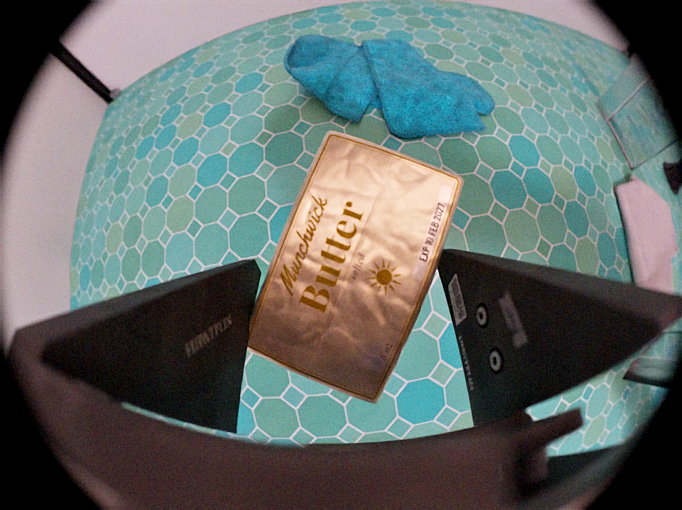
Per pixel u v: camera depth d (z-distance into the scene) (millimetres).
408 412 192
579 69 251
